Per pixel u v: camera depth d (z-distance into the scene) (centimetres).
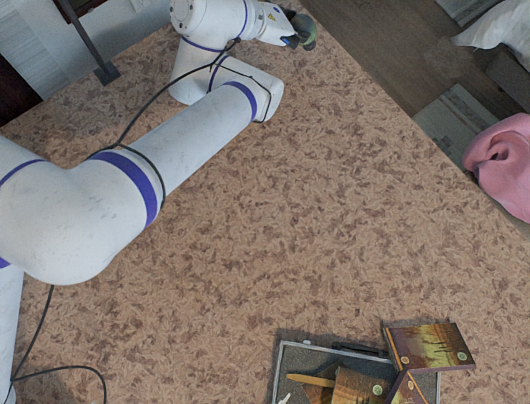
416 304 120.2
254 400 114.7
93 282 125.3
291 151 134.8
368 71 222.6
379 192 129.9
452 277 122.0
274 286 123.1
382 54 225.2
